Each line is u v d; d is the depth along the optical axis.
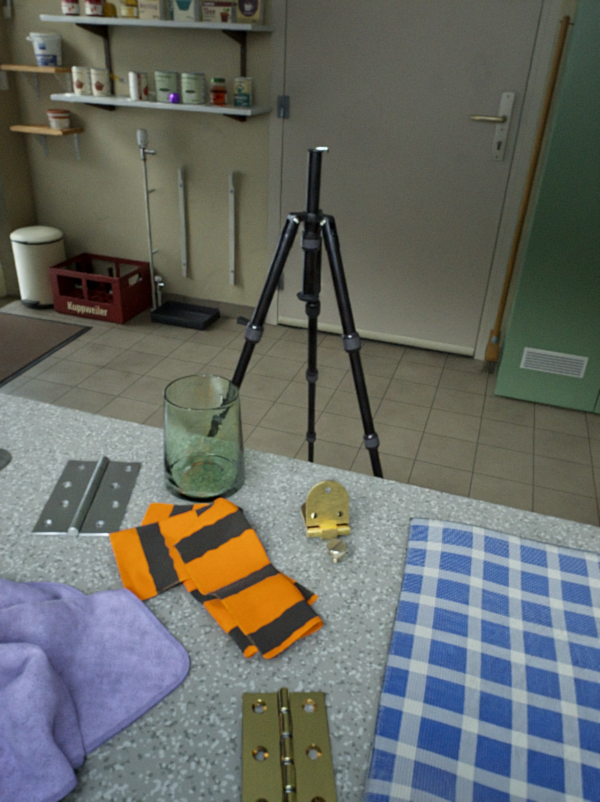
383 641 0.431
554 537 0.533
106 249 3.397
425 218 2.804
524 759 0.357
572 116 2.149
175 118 2.955
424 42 2.502
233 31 2.598
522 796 0.339
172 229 3.219
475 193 2.693
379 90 2.630
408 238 2.867
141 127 3.027
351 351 1.311
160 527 0.506
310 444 1.857
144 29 2.818
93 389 2.603
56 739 0.352
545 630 0.438
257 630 0.425
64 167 3.254
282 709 0.376
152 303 3.426
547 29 2.359
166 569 0.470
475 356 3.018
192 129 2.953
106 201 3.266
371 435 1.369
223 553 0.477
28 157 3.294
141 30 2.824
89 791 0.338
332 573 0.485
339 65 2.635
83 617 0.421
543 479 2.185
